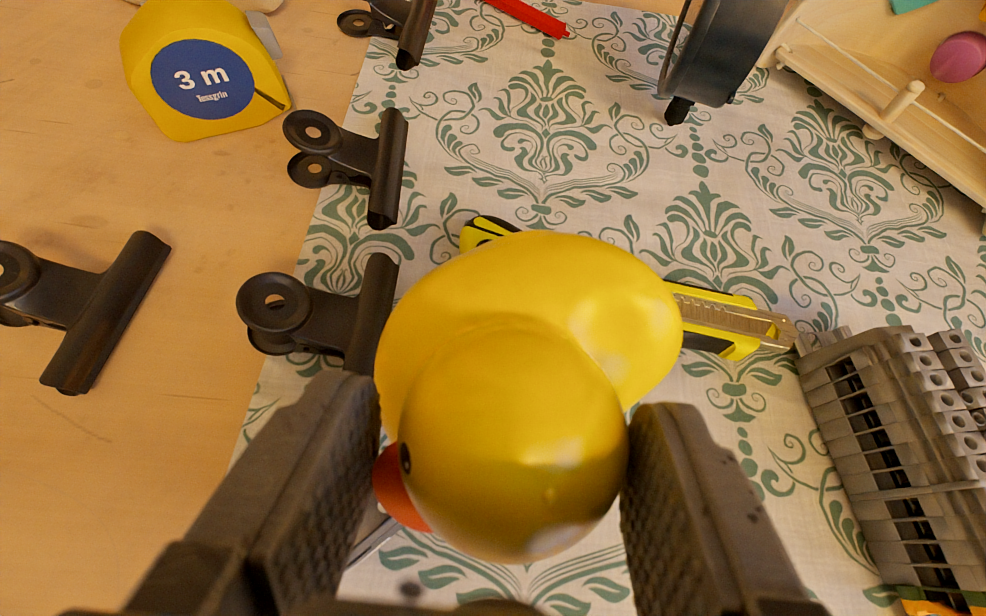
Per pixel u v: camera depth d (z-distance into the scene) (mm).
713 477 82
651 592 88
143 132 270
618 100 326
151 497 187
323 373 99
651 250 269
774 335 235
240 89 253
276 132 281
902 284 278
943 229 302
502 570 187
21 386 201
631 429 113
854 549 206
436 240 257
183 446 197
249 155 270
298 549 73
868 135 322
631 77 339
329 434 84
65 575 173
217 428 202
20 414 196
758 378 239
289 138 234
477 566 187
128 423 199
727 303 237
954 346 190
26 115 266
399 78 312
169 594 57
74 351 195
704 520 75
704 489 79
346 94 301
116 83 285
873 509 201
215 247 241
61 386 190
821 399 225
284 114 288
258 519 68
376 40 327
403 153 272
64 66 286
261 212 254
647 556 94
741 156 313
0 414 195
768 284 267
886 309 268
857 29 339
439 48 330
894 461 199
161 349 214
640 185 291
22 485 184
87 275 209
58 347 210
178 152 266
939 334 192
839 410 215
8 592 169
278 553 66
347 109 295
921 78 343
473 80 319
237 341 220
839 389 216
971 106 329
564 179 287
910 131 311
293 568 73
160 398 205
